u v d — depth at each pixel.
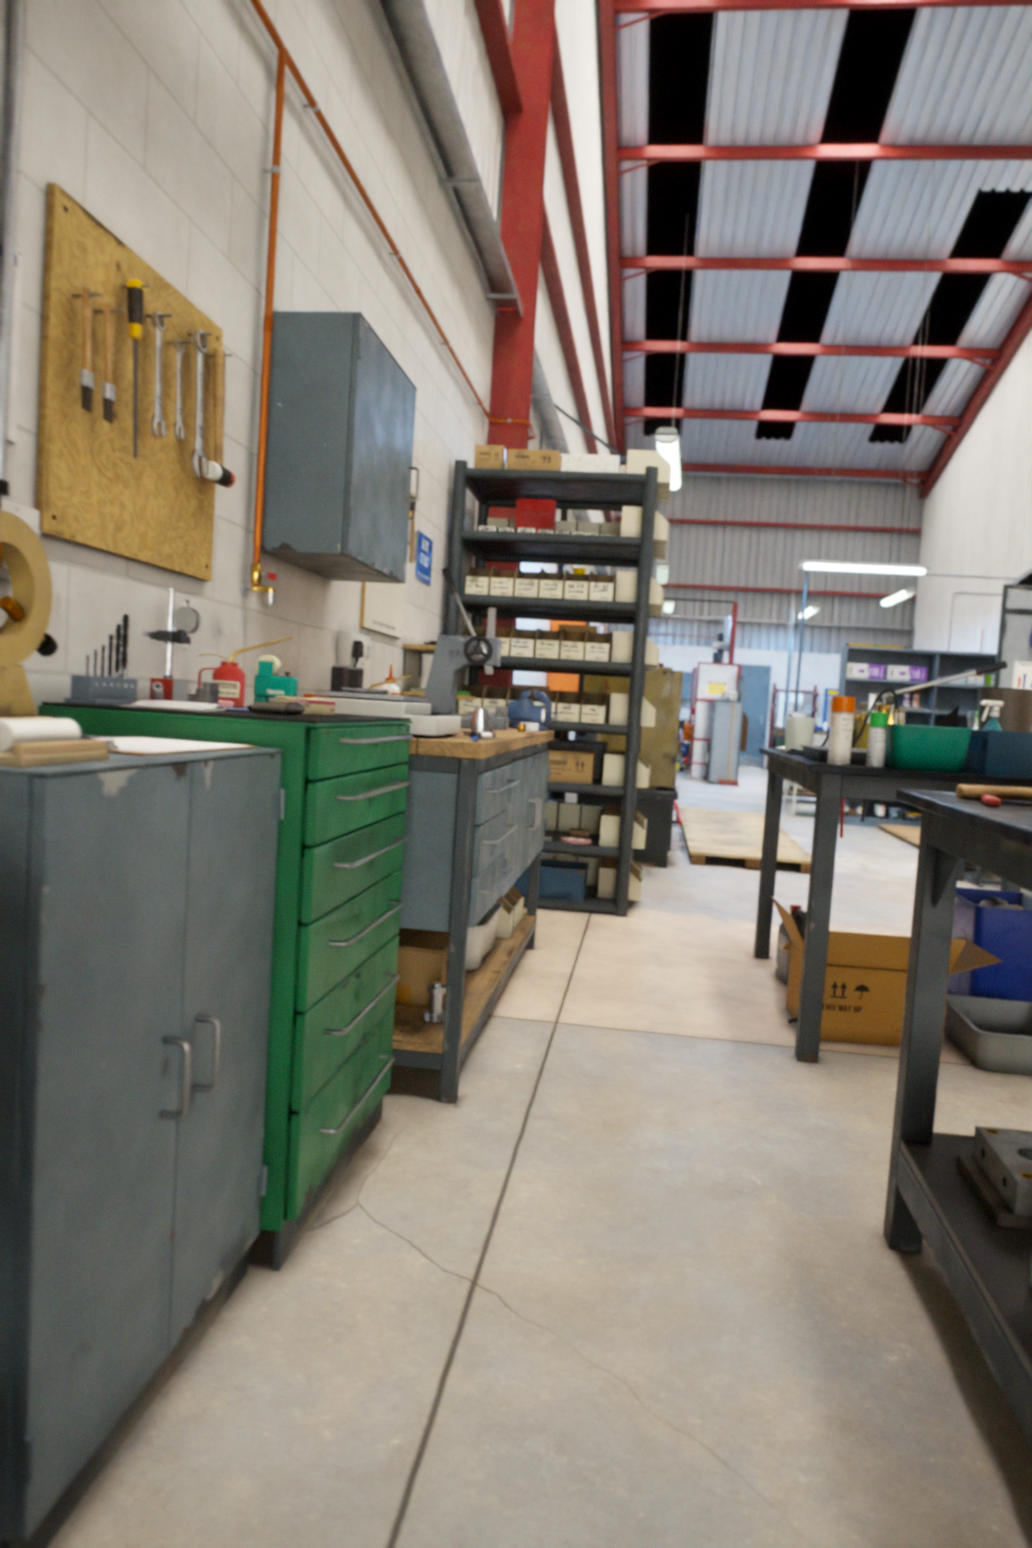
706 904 5.317
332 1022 1.853
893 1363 1.567
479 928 3.179
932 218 12.885
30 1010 1.021
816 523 19.963
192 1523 1.182
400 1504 1.231
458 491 4.850
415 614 4.403
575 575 5.036
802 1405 1.457
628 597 4.843
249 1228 1.649
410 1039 2.516
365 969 2.054
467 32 4.706
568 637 5.055
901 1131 1.895
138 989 1.223
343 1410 1.389
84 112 1.751
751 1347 1.586
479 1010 2.790
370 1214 1.923
